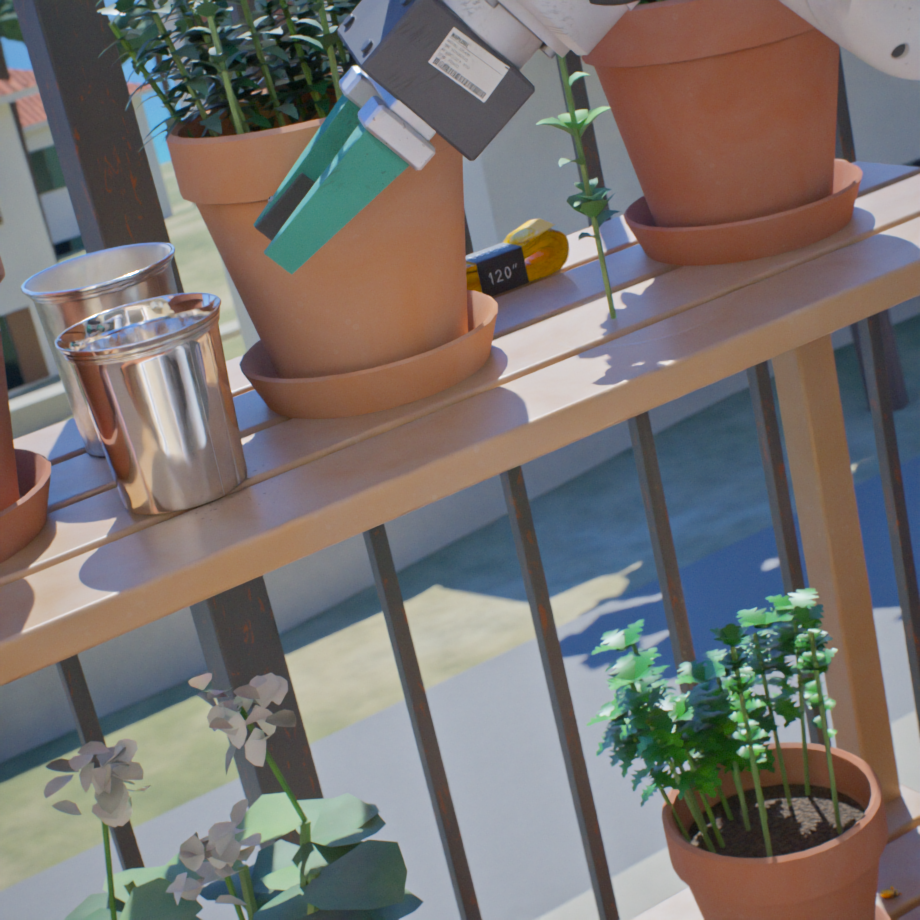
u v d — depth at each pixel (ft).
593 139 4.076
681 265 3.315
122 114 3.487
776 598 3.774
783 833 3.713
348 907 2.905
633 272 3.341
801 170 3.237
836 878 3.519
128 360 2.582
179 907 2.988
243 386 3.205
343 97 2.664
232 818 2.977
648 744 3.641
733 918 3.606
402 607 4.062
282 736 3.921
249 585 3.812
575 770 4.391
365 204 2.575
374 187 2.564
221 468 2.690
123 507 2.758
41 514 2.723
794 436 4.046
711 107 3.151
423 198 2.846
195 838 2.918
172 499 2.672
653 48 3.116
